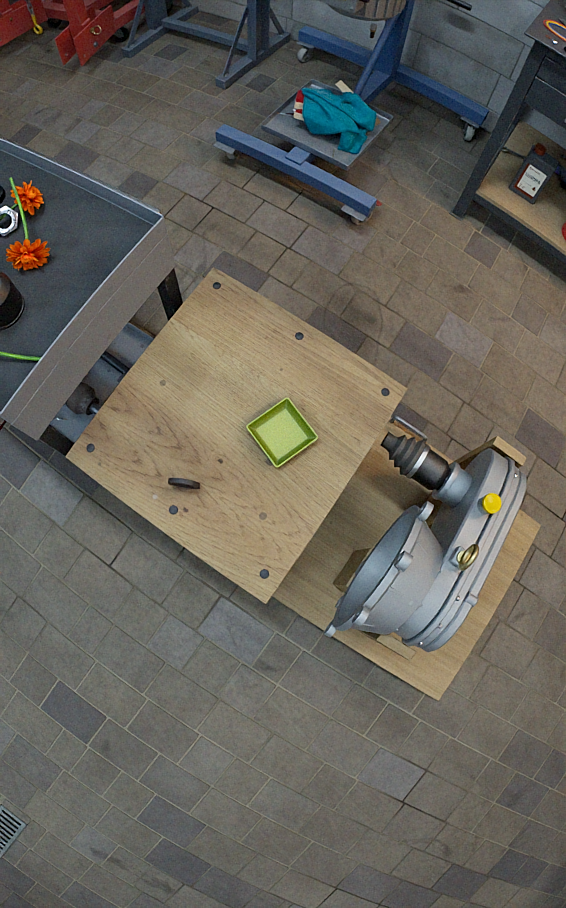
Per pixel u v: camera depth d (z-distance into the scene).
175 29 1.926
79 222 0.807
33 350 0.754
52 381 0.771
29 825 1.261
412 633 0.902
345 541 1.351
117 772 1.320
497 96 1.654
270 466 0.897
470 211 1.739
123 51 1.928
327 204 1.736
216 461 0.900
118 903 1.196
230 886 1.223
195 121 1.838
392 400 0.923
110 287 0.759
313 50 1.962
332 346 0.946
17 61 1.997
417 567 0.866
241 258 1.684
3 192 0.816
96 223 0.805
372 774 1.317
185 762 1.332
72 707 1.366
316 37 1.770
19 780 1.301
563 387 1.583
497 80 1.582
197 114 1.849
